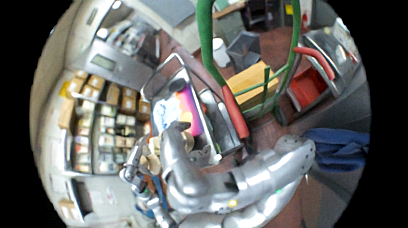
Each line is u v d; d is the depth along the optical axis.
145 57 2.287
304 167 0.070
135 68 1.447
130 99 1.640
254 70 0.526
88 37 0.478
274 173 0.078
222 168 1.199
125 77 1.185
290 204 0.547
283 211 0.559
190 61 1.961
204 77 1.656
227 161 1.187
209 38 0.133
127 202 0.943
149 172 0.329
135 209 0.963
